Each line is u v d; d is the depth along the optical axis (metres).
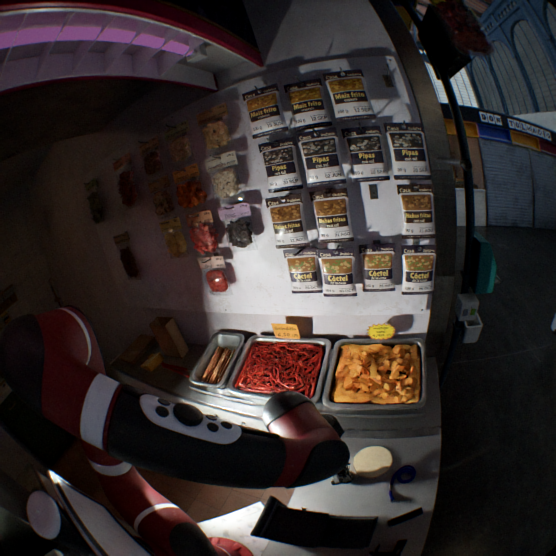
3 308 1.200
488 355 1.481
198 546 0.196
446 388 1.429
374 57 0.412
